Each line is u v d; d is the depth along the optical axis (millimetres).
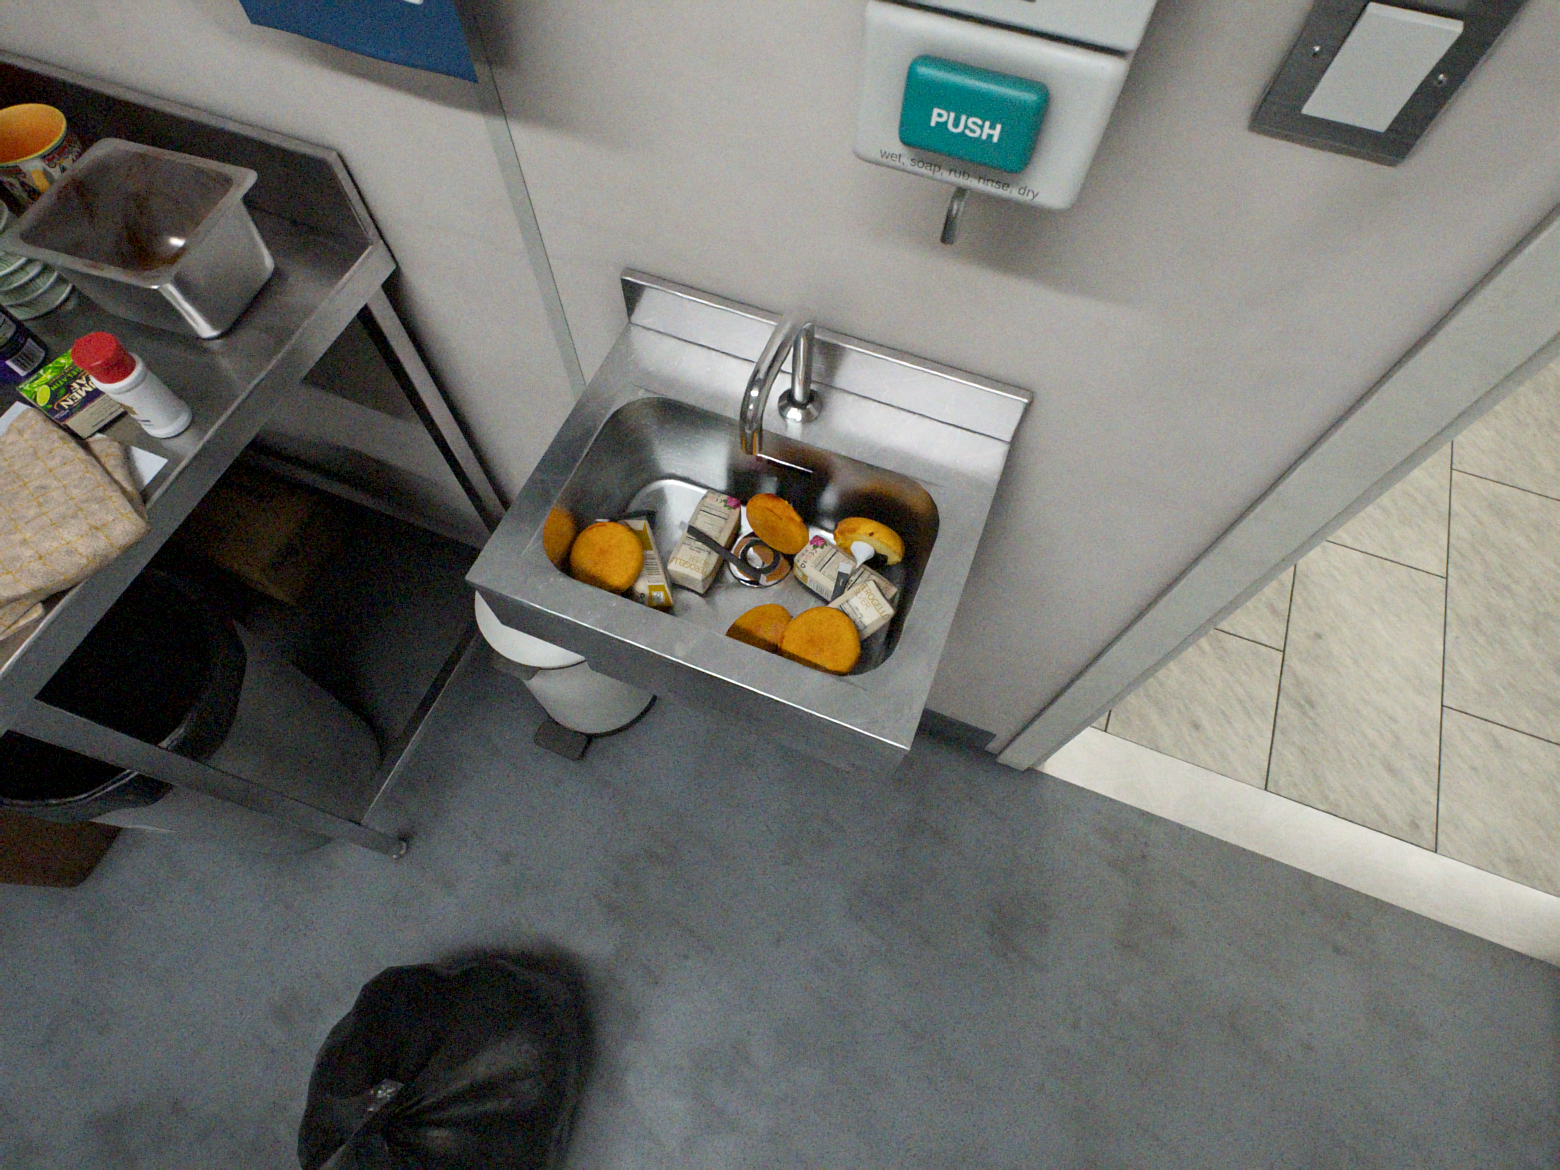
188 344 801
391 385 1169
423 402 1056
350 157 786
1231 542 756
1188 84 464
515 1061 1056
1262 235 520
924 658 661
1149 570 863
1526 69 403
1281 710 1561
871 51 402
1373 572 1695
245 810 1168
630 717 1501
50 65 842
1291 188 490
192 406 768
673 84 587
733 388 782
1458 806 1483
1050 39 373
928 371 717
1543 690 1583
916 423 765
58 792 1063
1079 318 626
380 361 1119
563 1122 1142
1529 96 411
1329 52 419
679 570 800
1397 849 1449
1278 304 555
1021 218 573
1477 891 1418
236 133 790
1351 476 639
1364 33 400
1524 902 1411
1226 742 1533
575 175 697
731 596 828
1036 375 691
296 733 1200
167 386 778
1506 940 1384
